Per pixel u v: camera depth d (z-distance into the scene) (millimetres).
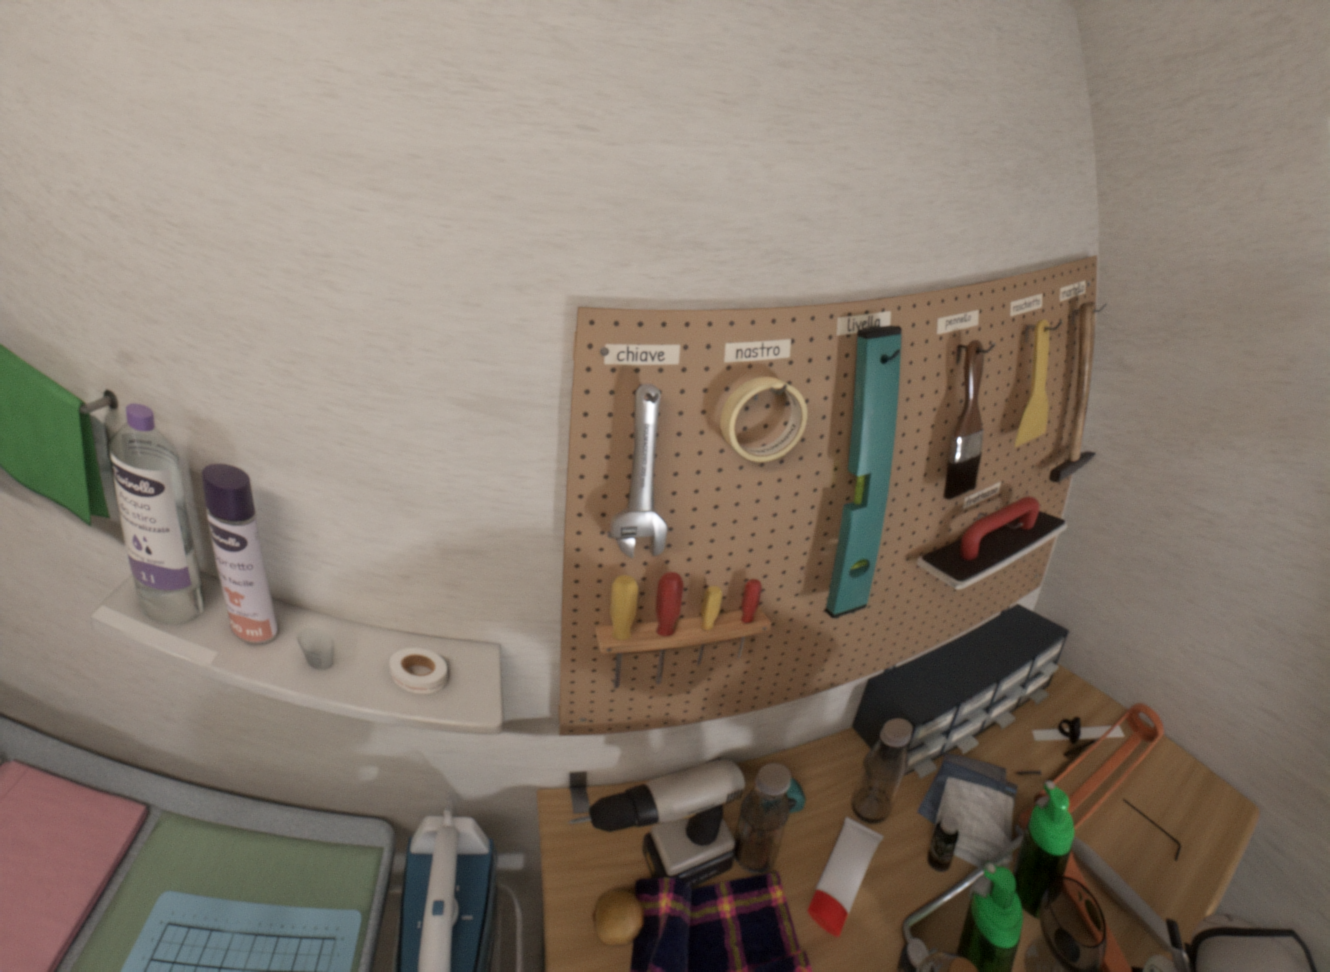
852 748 235
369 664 218
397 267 473
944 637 359
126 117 432
